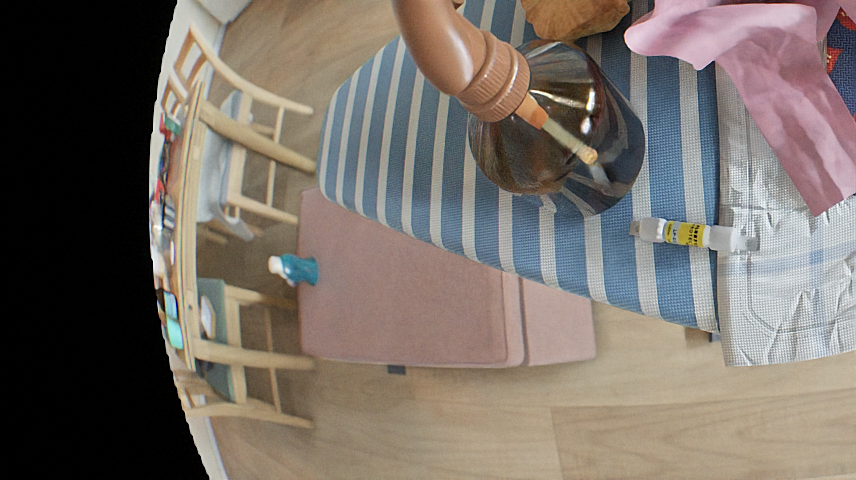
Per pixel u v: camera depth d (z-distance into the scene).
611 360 1.151
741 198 0.309
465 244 0.304
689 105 0.322
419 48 0.145
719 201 0.310
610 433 1.114
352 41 1.366
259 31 1.440
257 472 0.964
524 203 0.310
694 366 1.150
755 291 0.298
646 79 0.327
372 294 0.787
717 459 1.105
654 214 0.308
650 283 0.300
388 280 0.792
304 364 1.057
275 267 0.653
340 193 0.313
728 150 0.315
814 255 0.302
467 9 0.344
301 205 0.828
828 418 1.126
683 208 0.309
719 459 1.105
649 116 0.321
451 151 0.318
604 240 0.305
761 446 1.112
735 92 0.323
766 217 0.307
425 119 0.324
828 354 0.290
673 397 1.135
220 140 0.810
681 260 0.302
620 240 0.305
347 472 1.041
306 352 0.757
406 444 1.082
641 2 0.339
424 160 0.317
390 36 1.359
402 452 1.075
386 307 0.780
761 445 1.112
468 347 0.771
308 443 1.047
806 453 1.109
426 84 0.330
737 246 0.302
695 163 0.315
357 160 0.318
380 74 0.334
